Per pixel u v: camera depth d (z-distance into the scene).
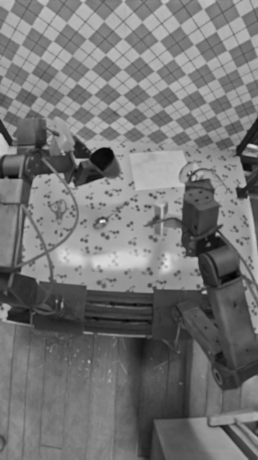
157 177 0.995
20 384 1.383
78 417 1.302
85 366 1.450
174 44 0.576
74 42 0.589
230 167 1.021
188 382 1.391
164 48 0.594
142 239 0.892
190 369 1.427
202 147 1.057
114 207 0.944
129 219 0.923
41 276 0.840
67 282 0.832
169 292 0.771
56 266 0.855
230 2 0.423
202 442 0.974
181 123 0.919
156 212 0.489
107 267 0.853
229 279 0.390
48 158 0.463
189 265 0.851
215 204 0.355
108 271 0.847
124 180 0.991
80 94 0.802
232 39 0.525
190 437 1.039
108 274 0.843
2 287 0.349
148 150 1.054
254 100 0.731
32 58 0.638
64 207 0.946
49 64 0.666
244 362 0.311
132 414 1.311
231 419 1.121
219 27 0.498
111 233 0.902
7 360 1.449
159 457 0.958
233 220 0.918
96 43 0.593
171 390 1.373
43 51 0.615
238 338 0.326
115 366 1.451
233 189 0.975
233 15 0.455
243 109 0.786
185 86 0.730
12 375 1.407
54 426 1.270
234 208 0.939
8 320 0.738
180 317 0.603
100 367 1.448
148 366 1.446
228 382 0.324
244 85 0.678
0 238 0.354
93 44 0.596
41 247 0.883
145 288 0.822
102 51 0.621
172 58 0.626
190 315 0.572
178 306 0.628
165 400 1.347
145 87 0.756
